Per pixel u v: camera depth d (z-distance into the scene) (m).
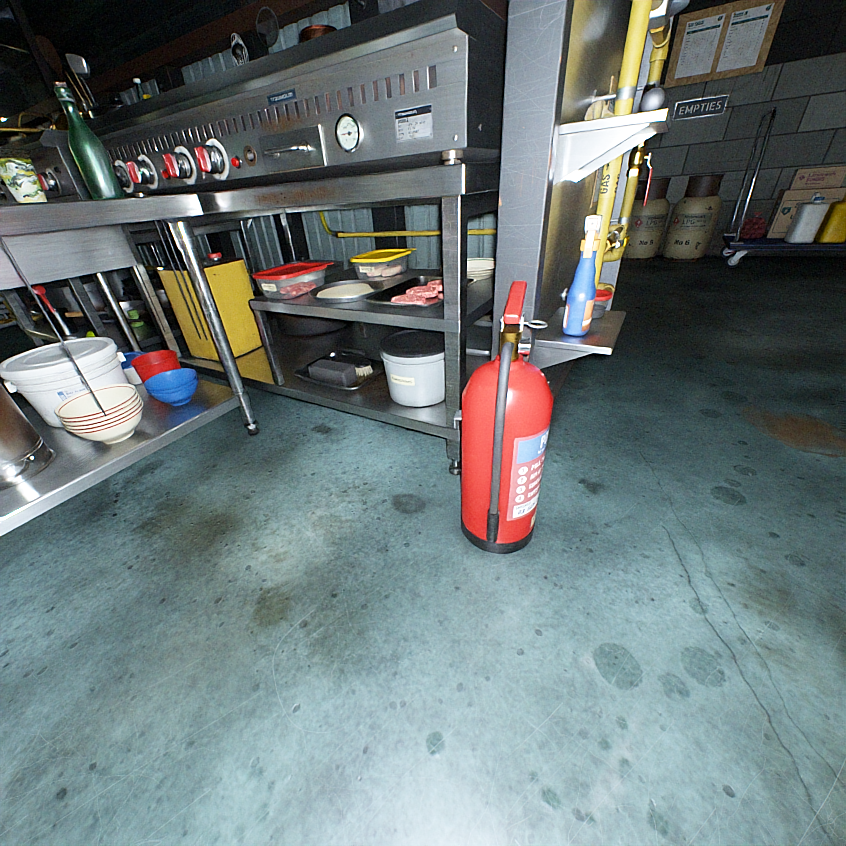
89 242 0.930
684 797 0.459
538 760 0.498
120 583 0.787
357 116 0.696
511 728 0.529
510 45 0.534
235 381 1.137
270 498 0.977
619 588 0.694
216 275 1.323
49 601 0.762
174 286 1.338
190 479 1.070
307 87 0.717
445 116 0.623
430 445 1.124
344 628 0.669
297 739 0.537
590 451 1.042
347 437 1.194
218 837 0.460
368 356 1.376
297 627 0.677
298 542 0.845
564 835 0.440
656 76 1.093
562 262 0.867
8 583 0.808
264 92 0.760
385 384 1.166
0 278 0.816
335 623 0.678
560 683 0.572
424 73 0.608
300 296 1.064
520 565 0.751
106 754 0.539
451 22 0.527
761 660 0.578
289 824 0.465
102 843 0.463
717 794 0.459
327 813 0.470
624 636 0.622
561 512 0.862
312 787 0.492
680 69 2.689
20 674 0.643
